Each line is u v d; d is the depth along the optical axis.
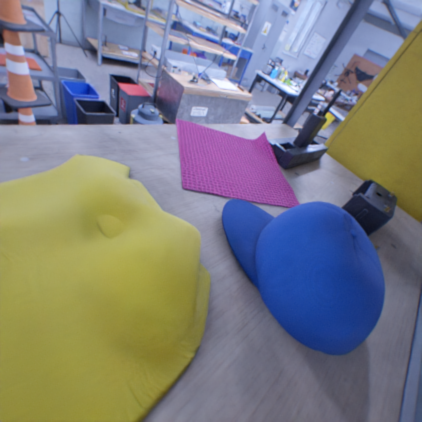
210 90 2.566
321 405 0.228
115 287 0.211
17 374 0.158
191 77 2.620
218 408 0.195
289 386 0.229
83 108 2.077
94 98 2.157
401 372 0.291
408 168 0.759
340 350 0.265
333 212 0.271
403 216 0.677
